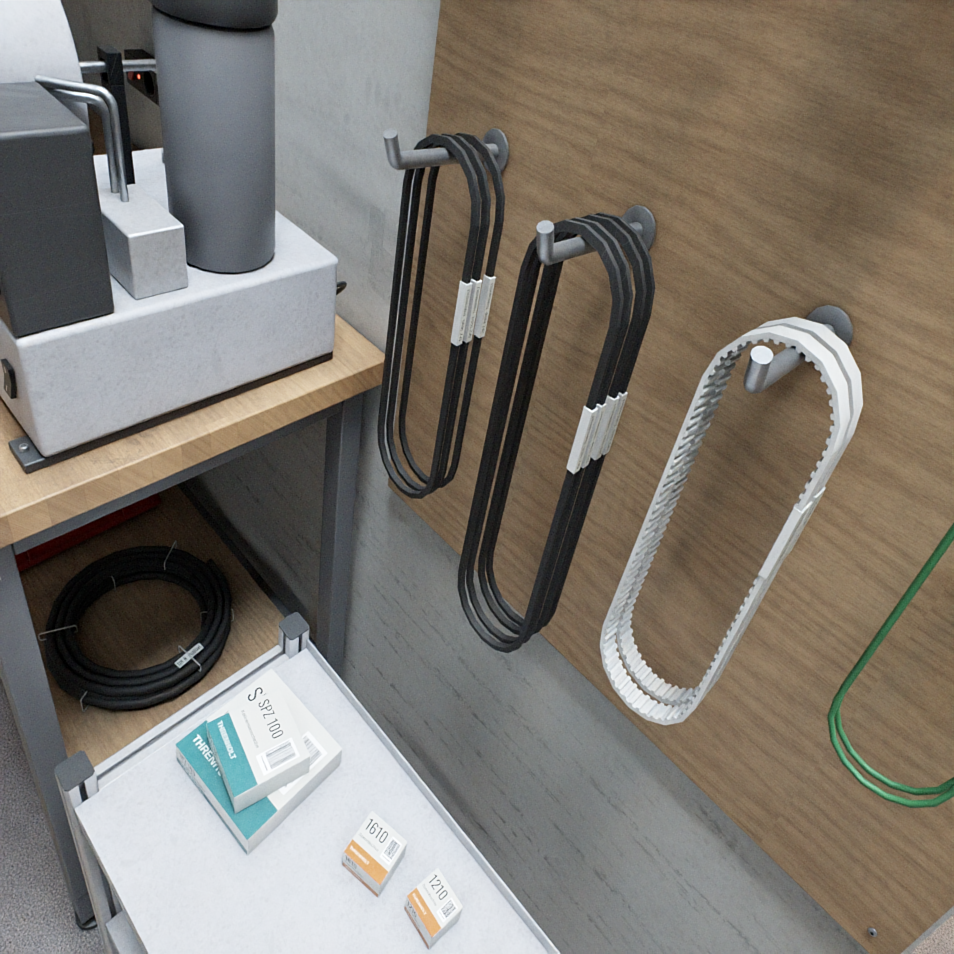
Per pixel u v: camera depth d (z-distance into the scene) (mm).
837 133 608
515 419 882
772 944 970
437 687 1387
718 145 679
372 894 966
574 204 810
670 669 921
